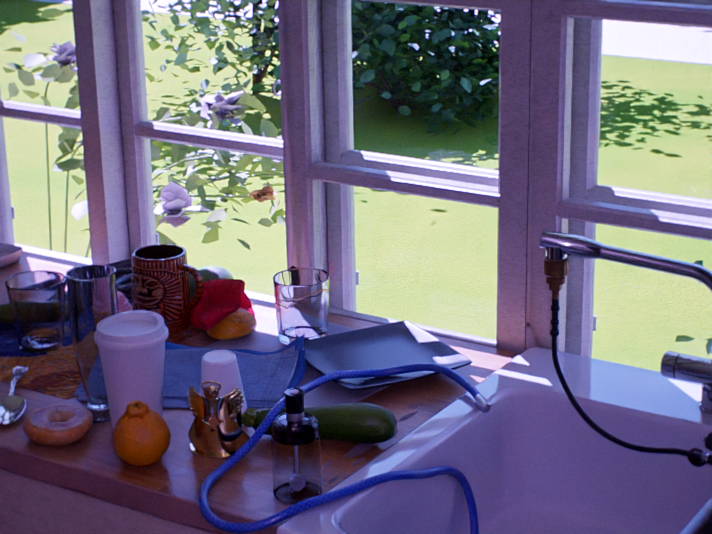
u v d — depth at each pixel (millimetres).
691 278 1976
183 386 2131
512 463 2122
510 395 2097
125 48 2629
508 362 2193
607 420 2047
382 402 2103
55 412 2027
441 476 1969
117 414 1991
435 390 2139
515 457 2122
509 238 2227
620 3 2042
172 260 2330
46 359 2271
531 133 2160
